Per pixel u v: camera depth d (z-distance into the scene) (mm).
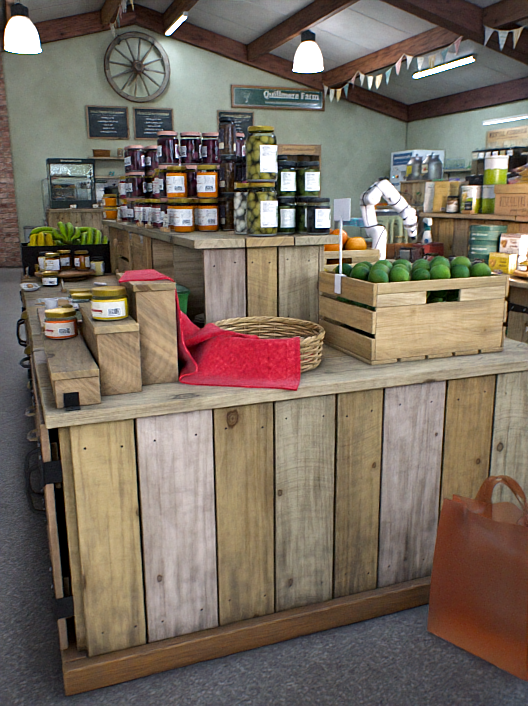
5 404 3394
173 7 9900
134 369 1388
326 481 1552
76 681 1395
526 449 1754
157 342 1444
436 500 1683
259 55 10711
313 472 1533
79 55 10344
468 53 9189
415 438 1617
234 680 1440
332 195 12368
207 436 1416
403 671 1463
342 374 1528
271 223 1861
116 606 1429
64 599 1405
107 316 1384
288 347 1483
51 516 1359
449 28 7810
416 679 1438
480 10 7704
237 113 11399
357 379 1487
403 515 1656
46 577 1839
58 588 1399
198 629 1513
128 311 1424
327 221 1919
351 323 1682
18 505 2273
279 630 1552
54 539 1372
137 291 1398
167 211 2221
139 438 1362
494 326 1713
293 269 1922
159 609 1466
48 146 10472
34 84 10211
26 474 1601
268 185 1841
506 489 1760
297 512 1542
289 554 1560
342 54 10457
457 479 1692
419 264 1754
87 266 3406
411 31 8893
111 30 10198
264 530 1521
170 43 10779
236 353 1504
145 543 1419
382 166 12601
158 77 10828
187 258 2177
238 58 11096
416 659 1500
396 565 1683
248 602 1548
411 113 12304
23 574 1855
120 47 10527
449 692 1400
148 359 1446
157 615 1468
